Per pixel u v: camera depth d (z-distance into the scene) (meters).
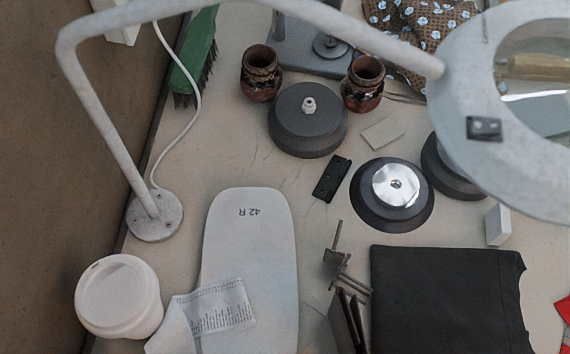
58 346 0.570
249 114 0.793
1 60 0.413
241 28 0.880
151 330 0.605
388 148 0.763
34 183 0.483
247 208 0.697
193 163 0.751
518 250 0.685
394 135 0.766
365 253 0.684
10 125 0.435
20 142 0.452
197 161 0.753
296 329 0.620
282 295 0.640
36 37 0.458
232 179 0.738
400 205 0.683
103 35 0.593
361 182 0.713
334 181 0.727
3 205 0.438
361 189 0.708
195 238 0.694
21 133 0.452
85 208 0.598
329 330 0.635
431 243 0.690
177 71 0.755
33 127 0.470
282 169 0.746
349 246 0.688
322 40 0.837
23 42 0.440
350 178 0.738
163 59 0.820
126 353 0.623
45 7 0.467
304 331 0.635
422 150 0.753
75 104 0.545
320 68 0.816
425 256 0.669
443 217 0.709
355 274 0.670
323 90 0.760
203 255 0.665
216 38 0.869
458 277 0.657
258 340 0.613
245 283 0.647
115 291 0.532
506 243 0.690
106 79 0.615
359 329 0.538
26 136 0.460
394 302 0.641
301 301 0.653
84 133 0.574
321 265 0.676
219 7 0.904
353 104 0.773
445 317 0.631
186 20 0.889
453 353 0.613
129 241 0.692
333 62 0.822
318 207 0.716
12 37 0.424
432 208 0.713
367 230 0.700
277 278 0.650
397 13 0.858
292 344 0.611
